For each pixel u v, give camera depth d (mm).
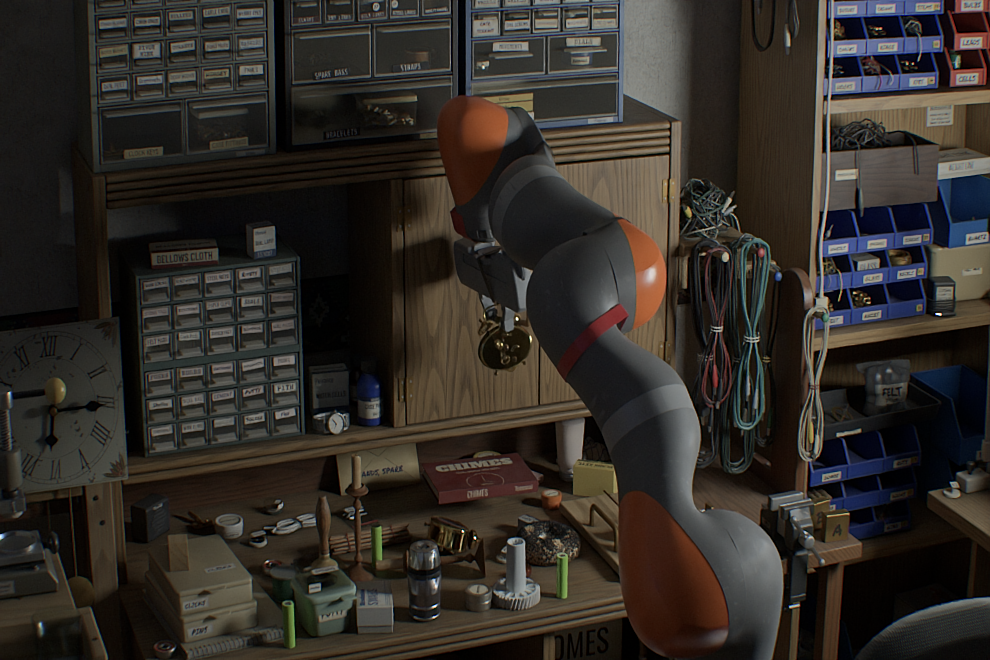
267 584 3082
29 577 2322
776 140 3474
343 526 3303
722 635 2471
